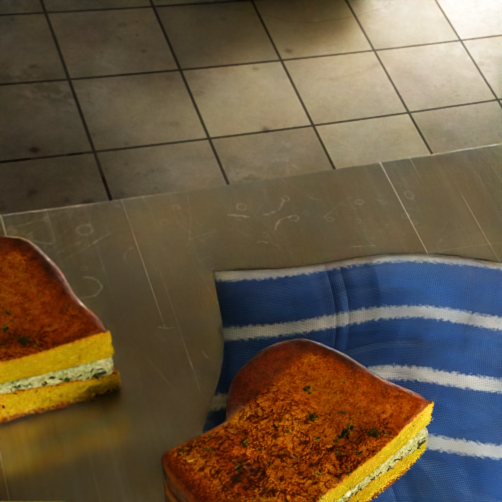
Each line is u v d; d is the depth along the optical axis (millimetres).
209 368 558
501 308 617
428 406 506
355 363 513
